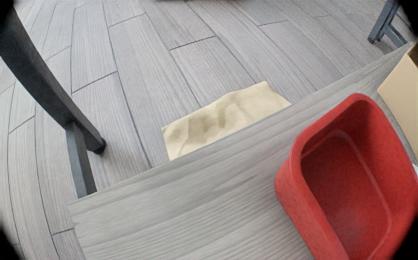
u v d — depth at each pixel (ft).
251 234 0.674
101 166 1.310
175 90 1.604
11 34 0.405
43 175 1.241
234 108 1.428
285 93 1.612
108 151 1.363
